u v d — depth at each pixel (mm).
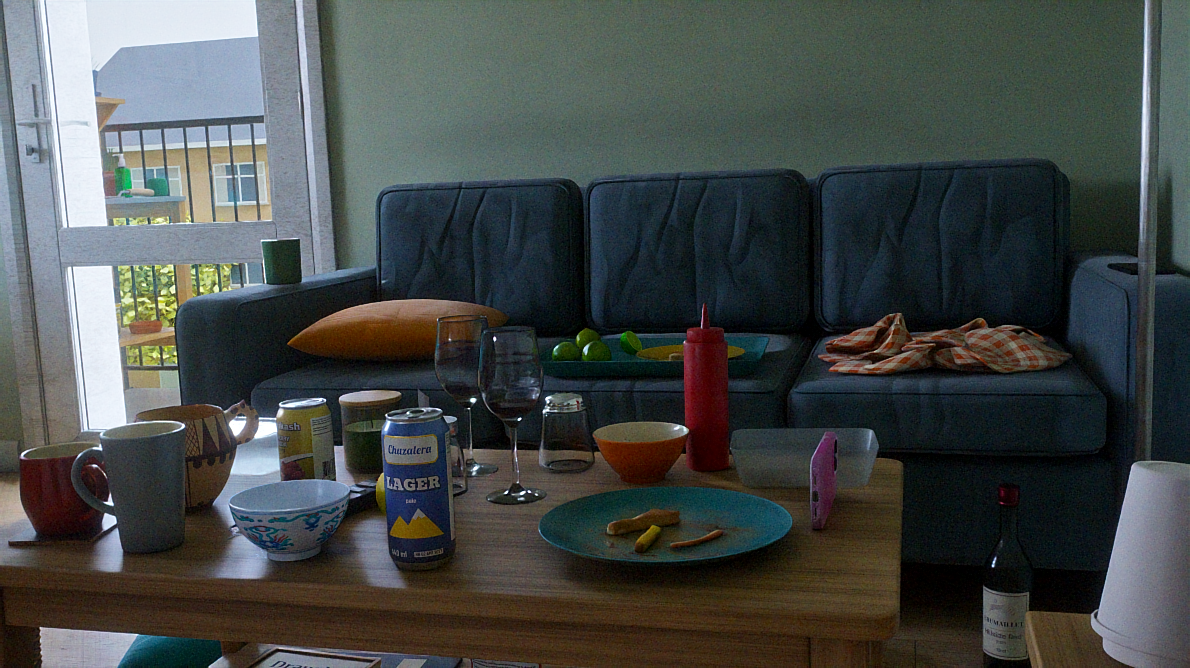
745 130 2811
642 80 2859
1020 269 2383
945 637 1991
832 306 2498
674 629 1050
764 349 2146
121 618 1207
